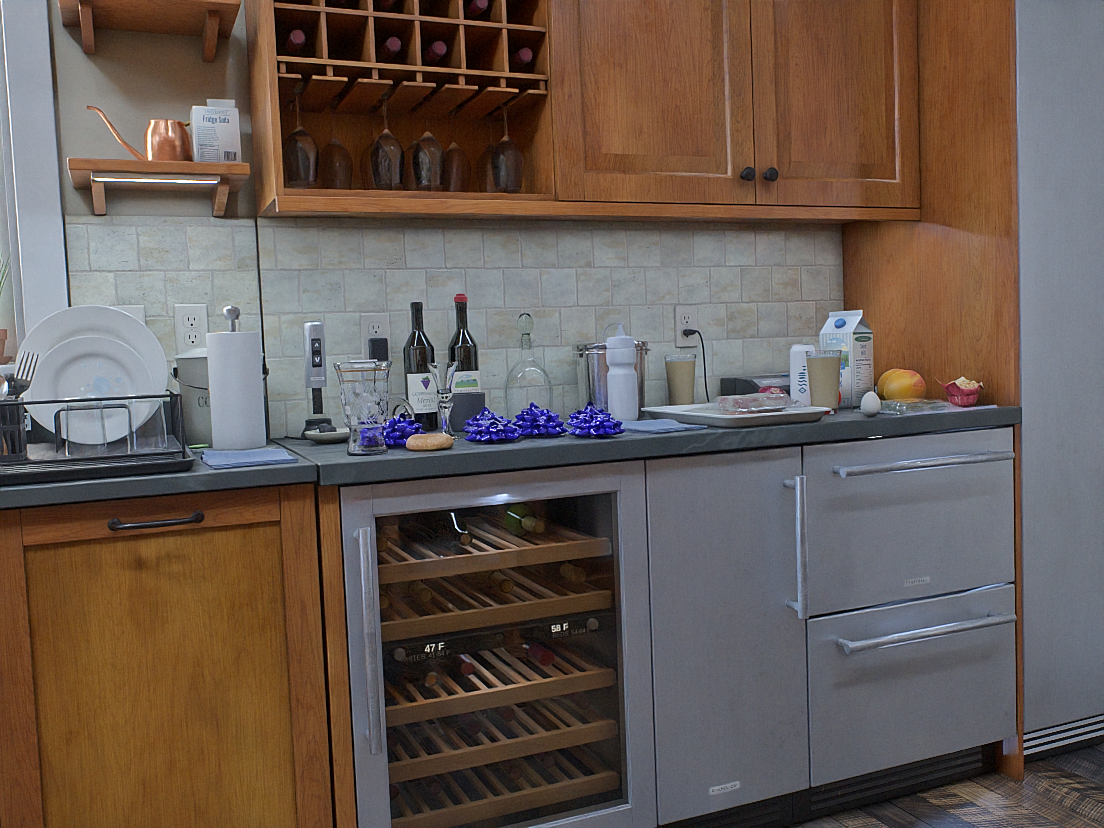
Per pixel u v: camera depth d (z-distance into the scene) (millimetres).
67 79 2152
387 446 1975
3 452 1624
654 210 2341
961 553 2363
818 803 2319
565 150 2246
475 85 2272
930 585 2330
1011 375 2410
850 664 2250
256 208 2307
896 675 2302
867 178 2582
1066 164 2439
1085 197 2469
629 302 2679
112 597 1660
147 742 1691
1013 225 2382
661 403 2730
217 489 1686
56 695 1634
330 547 1788
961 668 2378
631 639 2031
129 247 2205
